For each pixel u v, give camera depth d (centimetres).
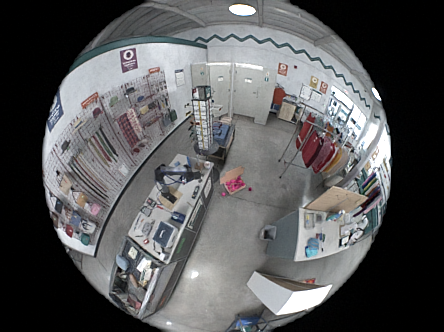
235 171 198.0
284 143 306.4
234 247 138.0
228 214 176.2
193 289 84.9
